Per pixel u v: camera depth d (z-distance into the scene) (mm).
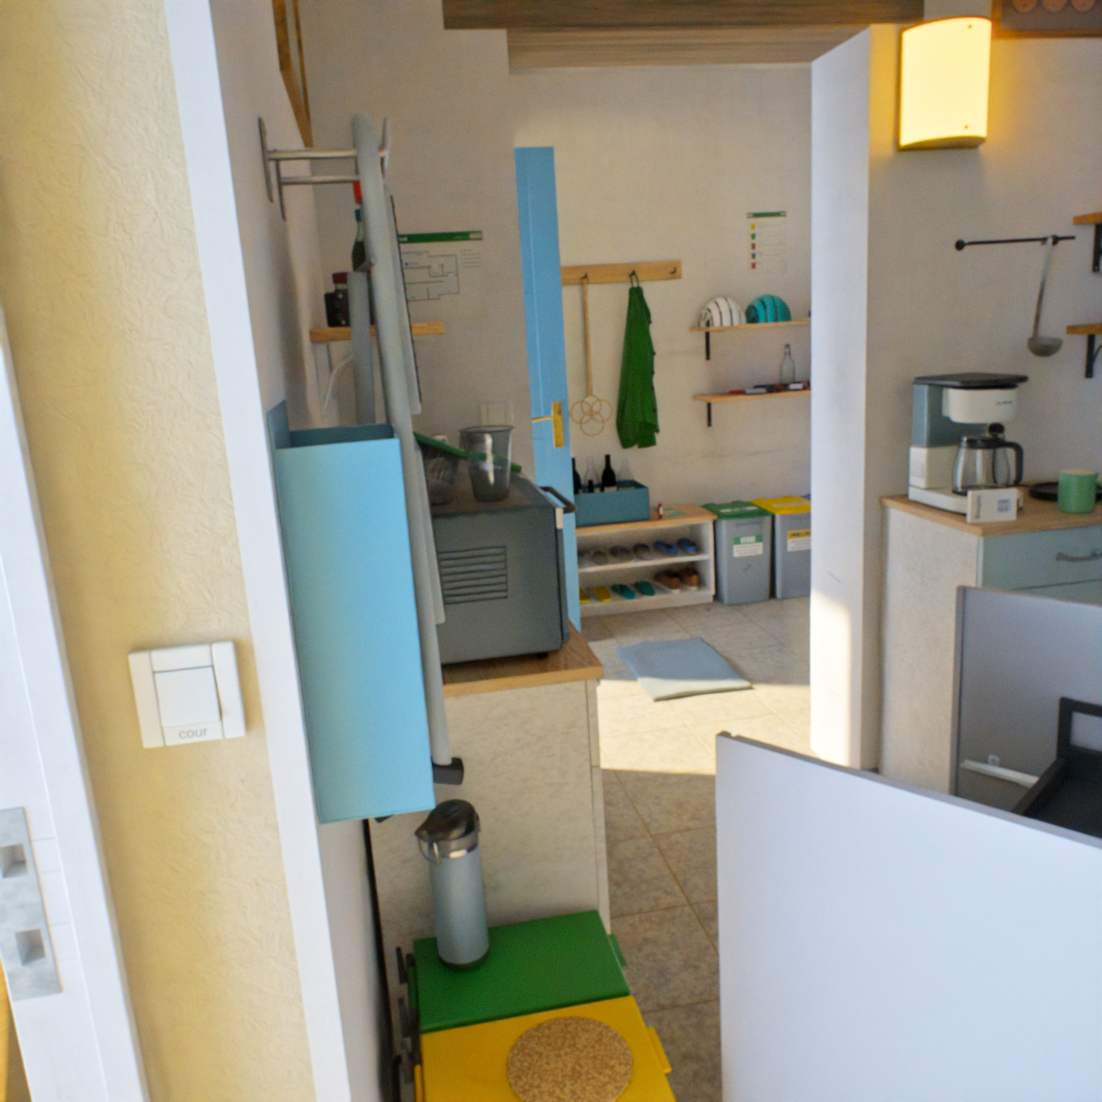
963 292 2556
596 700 1562
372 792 853
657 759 3131
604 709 3560
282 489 782
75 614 747
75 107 674
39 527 695
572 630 1721
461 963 1449
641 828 2715
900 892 1052
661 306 4736
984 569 2231
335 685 826
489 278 2323
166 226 701
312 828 821
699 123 4581
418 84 2202
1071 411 2692
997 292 2574
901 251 2500
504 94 2240
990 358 2612
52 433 716
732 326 4536
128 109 680
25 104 668
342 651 821
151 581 753
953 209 2502
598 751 1582
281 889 828
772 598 4792
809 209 4769
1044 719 1670
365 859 1537
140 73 677
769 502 4858
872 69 2385
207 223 705
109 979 770
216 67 684
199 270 711
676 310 4754
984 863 976
